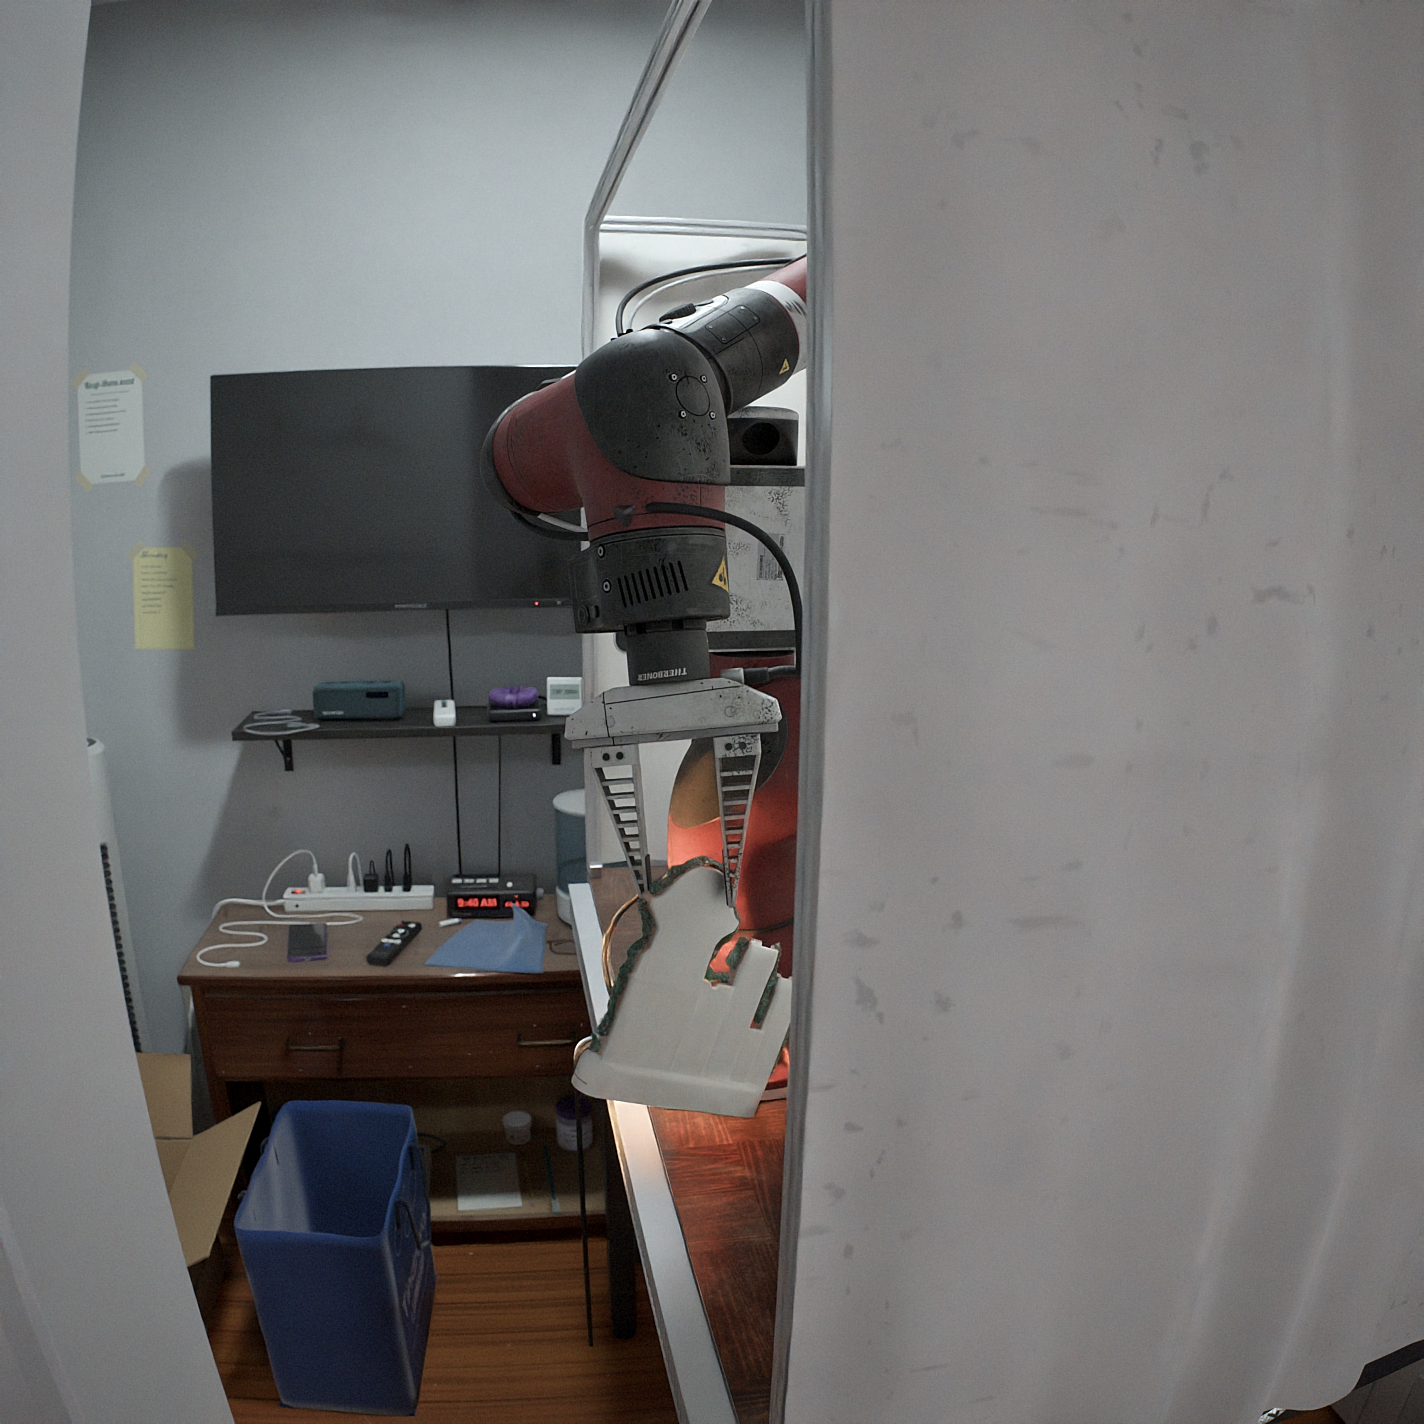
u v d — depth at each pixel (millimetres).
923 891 428
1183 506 429
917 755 420
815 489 422
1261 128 396
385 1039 1844
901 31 369
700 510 631
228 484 1858
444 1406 1546
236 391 1830
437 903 2139
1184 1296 496
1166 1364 506
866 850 431
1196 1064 473
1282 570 430
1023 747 419
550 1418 1538
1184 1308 499
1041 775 423
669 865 1020
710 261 1515
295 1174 1784
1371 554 454
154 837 2116
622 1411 1561
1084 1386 516
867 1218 464
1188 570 434
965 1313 472
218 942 1901
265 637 2083
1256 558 429
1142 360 408
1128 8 381
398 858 2206
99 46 1800
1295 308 411
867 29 369
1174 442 423
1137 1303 501
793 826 930
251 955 1858
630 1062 656
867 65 372
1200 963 464
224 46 1849
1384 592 454
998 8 364
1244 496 425
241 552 1884
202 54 1844
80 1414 268
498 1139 2243
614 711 660
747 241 1509
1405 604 451
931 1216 456
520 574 1973
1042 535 405
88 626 2019
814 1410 495
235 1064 1810
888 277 388
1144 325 406
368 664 2126
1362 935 481
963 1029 438
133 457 1975
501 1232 2026
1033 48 371
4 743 288
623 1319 1727
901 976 438
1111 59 380
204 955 1843
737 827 674
